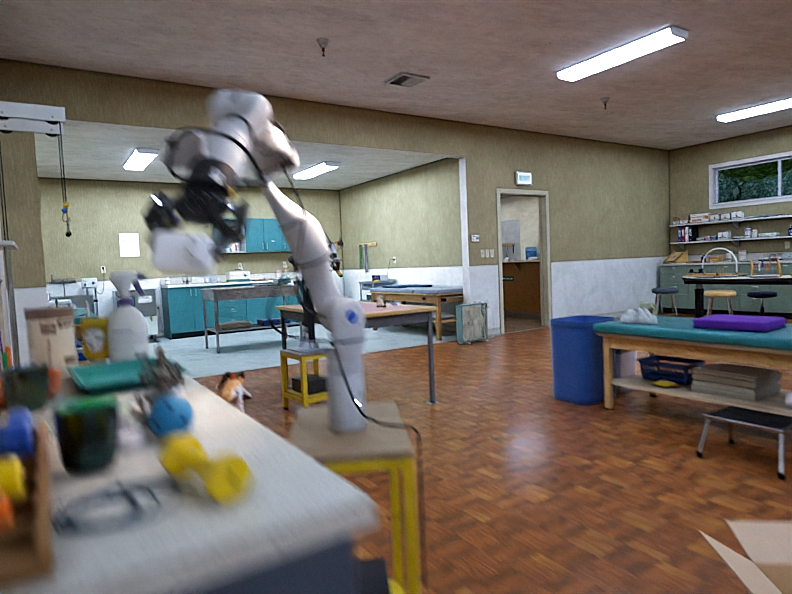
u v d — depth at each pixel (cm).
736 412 292.9
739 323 322.1
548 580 186.7
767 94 680.7
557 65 545.9
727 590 177.1
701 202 981.0
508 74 566.4
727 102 709.8
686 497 245.3
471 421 375.2
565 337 411.9
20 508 59.5
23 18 400.2
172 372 96.2
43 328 144.3
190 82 549.9
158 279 952.1
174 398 86.9
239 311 970.0
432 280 887.8
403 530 226.0
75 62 486.2
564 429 349.3
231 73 529.7
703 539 209.0
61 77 495.4
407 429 363.3
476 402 424.9
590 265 908.2
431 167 870.8
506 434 344.2
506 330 846.7
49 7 385.6
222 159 83.9
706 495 246.4
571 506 241.3
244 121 90.4
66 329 148.0
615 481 265.9
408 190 928.9
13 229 479.0
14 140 477.6
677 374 372.8
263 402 453.9
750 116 790.2
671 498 244.9
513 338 758.4
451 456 309.5
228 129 88.1
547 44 491.0
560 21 444.2
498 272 796.2
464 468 290.8
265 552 55.5
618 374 432.2
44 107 320.4
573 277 885.7
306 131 626.6
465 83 589.2
